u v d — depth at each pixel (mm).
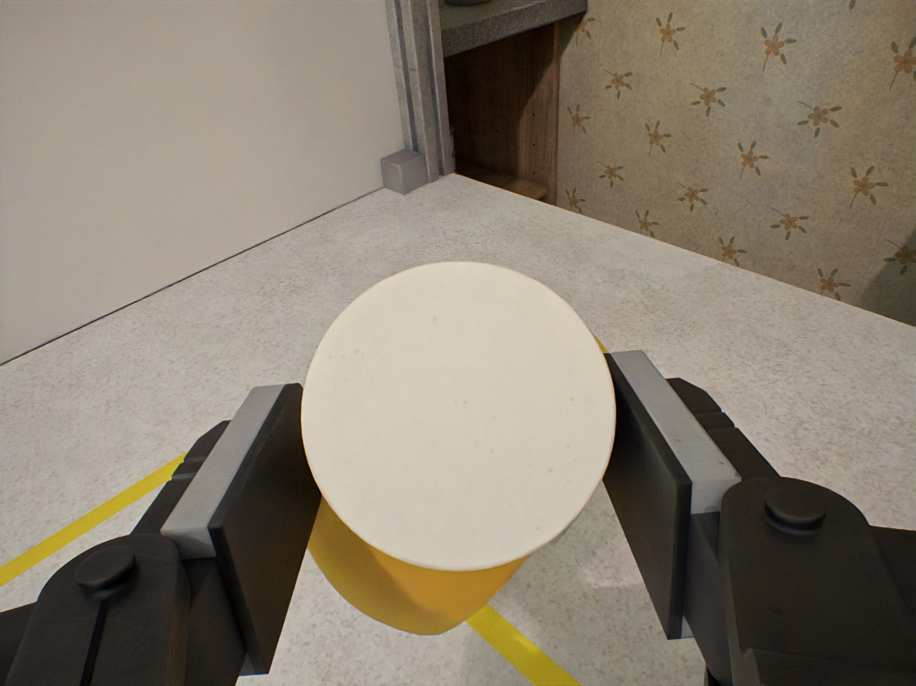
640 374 84
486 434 77
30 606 59
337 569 105
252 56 543
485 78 1293
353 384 79
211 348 491
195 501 66
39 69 436
